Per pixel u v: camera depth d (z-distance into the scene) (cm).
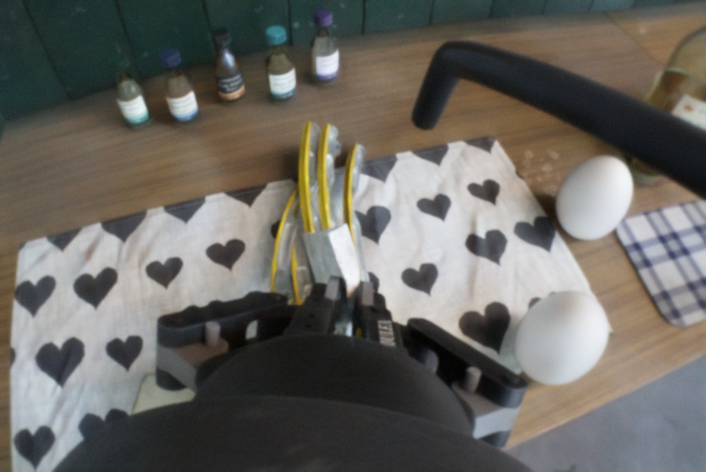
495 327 41.8
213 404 5.5
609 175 39.3
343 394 7.9
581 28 69.8
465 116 57.2
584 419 120.6
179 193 51.7
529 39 67.3
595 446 116.1
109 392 39.4
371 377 8.7
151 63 61.5
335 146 50.8
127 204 51.1
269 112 58.3
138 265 46.6
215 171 53.2
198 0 55.9
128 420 5.7
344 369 8.8
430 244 46.9
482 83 5.2
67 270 46.5
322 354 9.4
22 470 35.2
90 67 58.7
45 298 44.7
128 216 50.0
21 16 49.2
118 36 56.4
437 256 46.2
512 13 70.0
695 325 40.7
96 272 46.3
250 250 47.2
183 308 43.9
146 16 55.4
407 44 66.0
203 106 59.5
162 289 45.0
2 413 38.1
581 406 37.3
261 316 17.8
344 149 54.4
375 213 49.2
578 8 71.7
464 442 5.2
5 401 38.7
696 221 47.2
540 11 70.8
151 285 45.3
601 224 41.6
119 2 52.5
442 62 5.7
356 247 44.7
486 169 52.2
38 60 54.9
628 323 41.3
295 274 43.0
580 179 41.5
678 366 38.6
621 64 64.4
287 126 56.8
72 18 52.0
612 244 46.4
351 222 45.2
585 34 68.8
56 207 51.3
